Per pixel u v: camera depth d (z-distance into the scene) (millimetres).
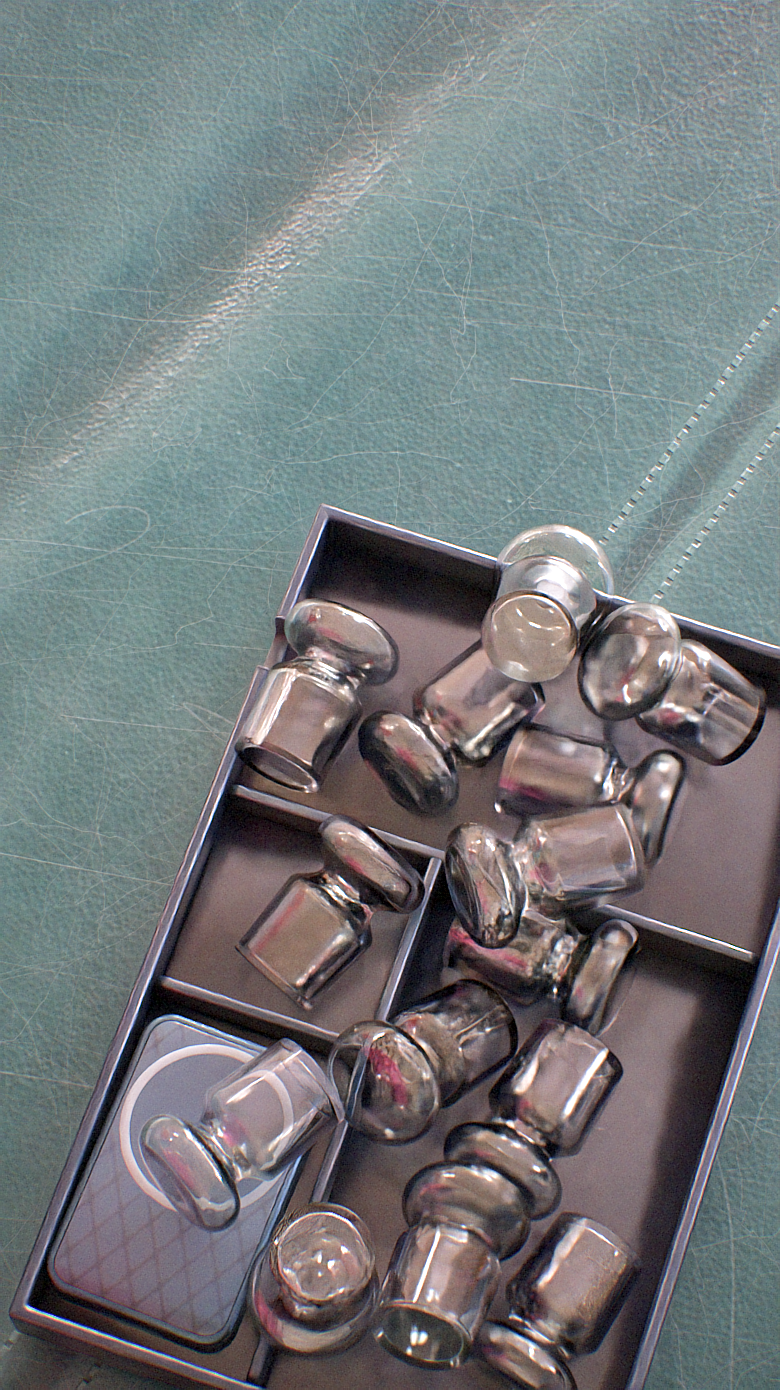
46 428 983
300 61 1025
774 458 973
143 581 959
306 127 1020
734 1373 875
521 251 999
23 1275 857
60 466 975
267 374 983
